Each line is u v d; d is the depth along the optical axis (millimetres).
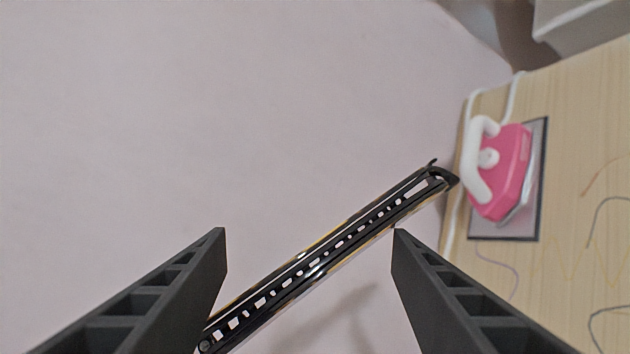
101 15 302
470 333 66
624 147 307
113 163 290
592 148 330
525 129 375
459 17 556
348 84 425
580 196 320
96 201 281
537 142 376
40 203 263
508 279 351
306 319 354
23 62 270
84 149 282
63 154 274
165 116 316
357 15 449
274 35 384
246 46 366
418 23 505
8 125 260
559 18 495
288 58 389
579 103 358
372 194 418
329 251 132
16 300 248
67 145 277
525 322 70
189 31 338
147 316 70
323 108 402
